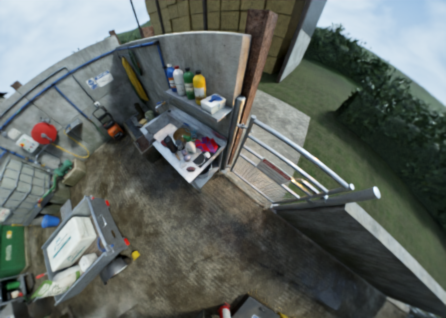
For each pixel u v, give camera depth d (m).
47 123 0.999
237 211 1.568
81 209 0.925
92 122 1.792
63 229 0.711
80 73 1.143
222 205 1.620
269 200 1.486
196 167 1.056
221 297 0.935
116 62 1.533
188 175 1.014
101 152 2.150
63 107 1.177
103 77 1.510
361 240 0.486
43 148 1.079
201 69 0.663
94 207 0.952
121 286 0.901
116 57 1.471
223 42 0.431
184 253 1.256
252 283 1.018
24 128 0.714
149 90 1.669
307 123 2.619
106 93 1.747
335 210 0.595
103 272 0.718
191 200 1.661
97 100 1.685
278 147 2.172
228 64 0.516
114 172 1.884
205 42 0.484
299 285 0.910
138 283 0.968
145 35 0.834
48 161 1.252
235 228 1.440
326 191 0.629
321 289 0.804
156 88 1.404
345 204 0.536
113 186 1.731
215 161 1.726
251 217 1.512
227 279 1.069
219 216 1.536
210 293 0.967
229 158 1.620
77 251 0.704
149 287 0.959
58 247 0.589
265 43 0.415
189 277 1.082
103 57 1.293
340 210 0.553
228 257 1.230
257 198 1.659
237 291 0.972
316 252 1.122
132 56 1.121
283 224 1.420
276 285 0.965
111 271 0.758
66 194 1.454
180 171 1.035
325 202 0.673
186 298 0.920
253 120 0.745
